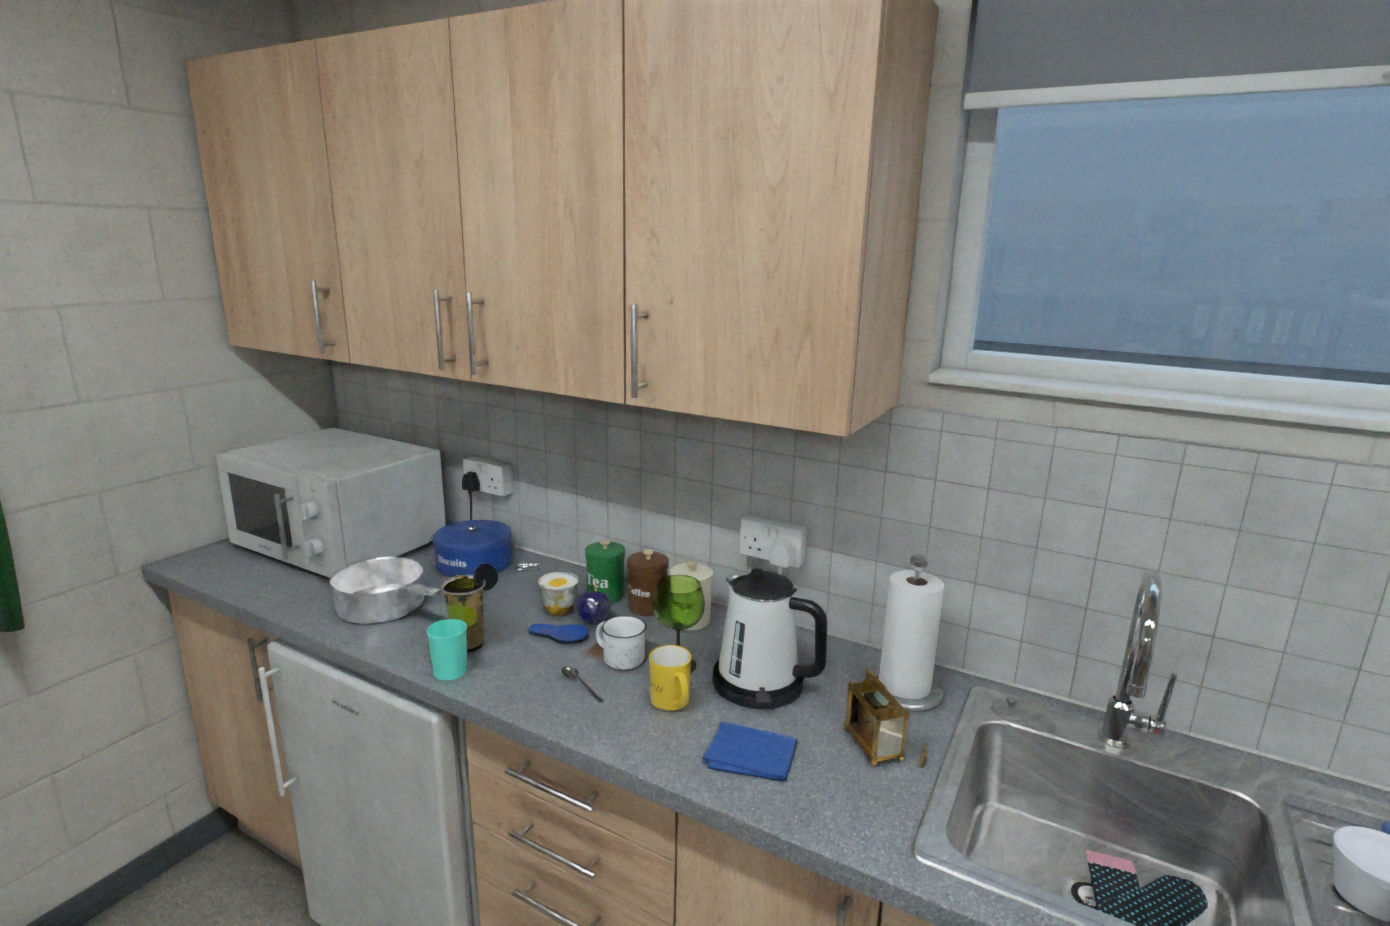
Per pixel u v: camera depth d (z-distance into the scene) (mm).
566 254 1419
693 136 1237
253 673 1790
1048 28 1215
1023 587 1459
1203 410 1237
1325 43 1061
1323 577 1219
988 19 1253
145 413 1913
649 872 1337
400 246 1630
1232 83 1115
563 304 1451
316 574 1932
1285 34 1079
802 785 1224
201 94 1840
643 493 1861
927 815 1161
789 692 1444
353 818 1714
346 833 1746
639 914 1378
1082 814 1355
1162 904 1217
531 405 1973
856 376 1225
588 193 1363
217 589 1840
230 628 1883
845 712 1416
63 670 1846
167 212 1883
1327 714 1262
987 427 1420
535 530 2077
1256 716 1315
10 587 1610
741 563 1768
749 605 1397
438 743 1489
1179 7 1129
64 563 1812
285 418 2242
